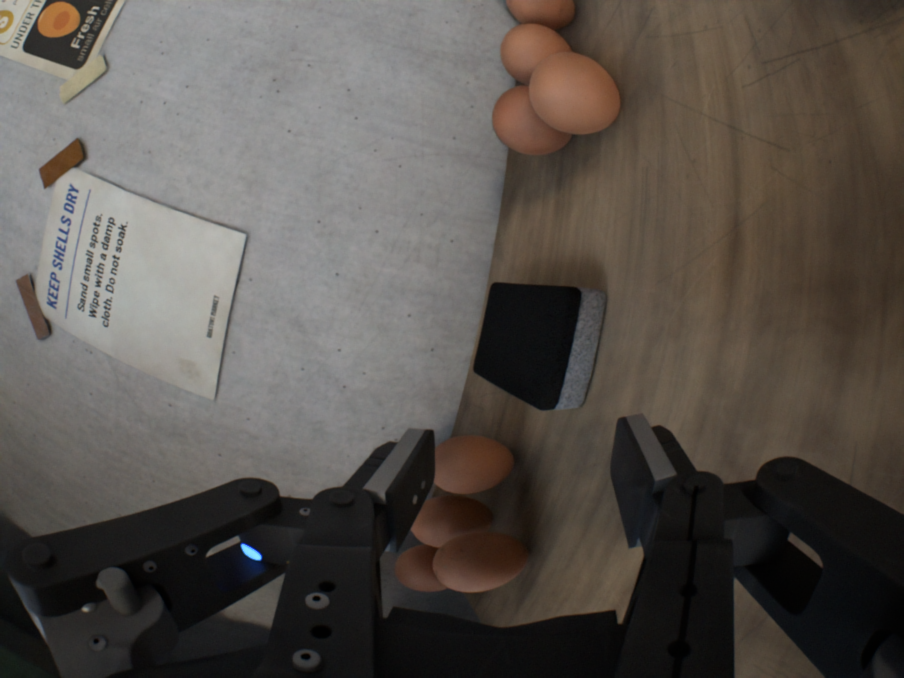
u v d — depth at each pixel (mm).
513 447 187
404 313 309
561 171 257
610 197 197
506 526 147
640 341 137
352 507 51
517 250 285
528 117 228
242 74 337
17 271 228
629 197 181
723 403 79
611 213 192
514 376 184
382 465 69
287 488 235
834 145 68
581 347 160
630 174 185
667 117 165
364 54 368
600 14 248
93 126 290
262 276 293
